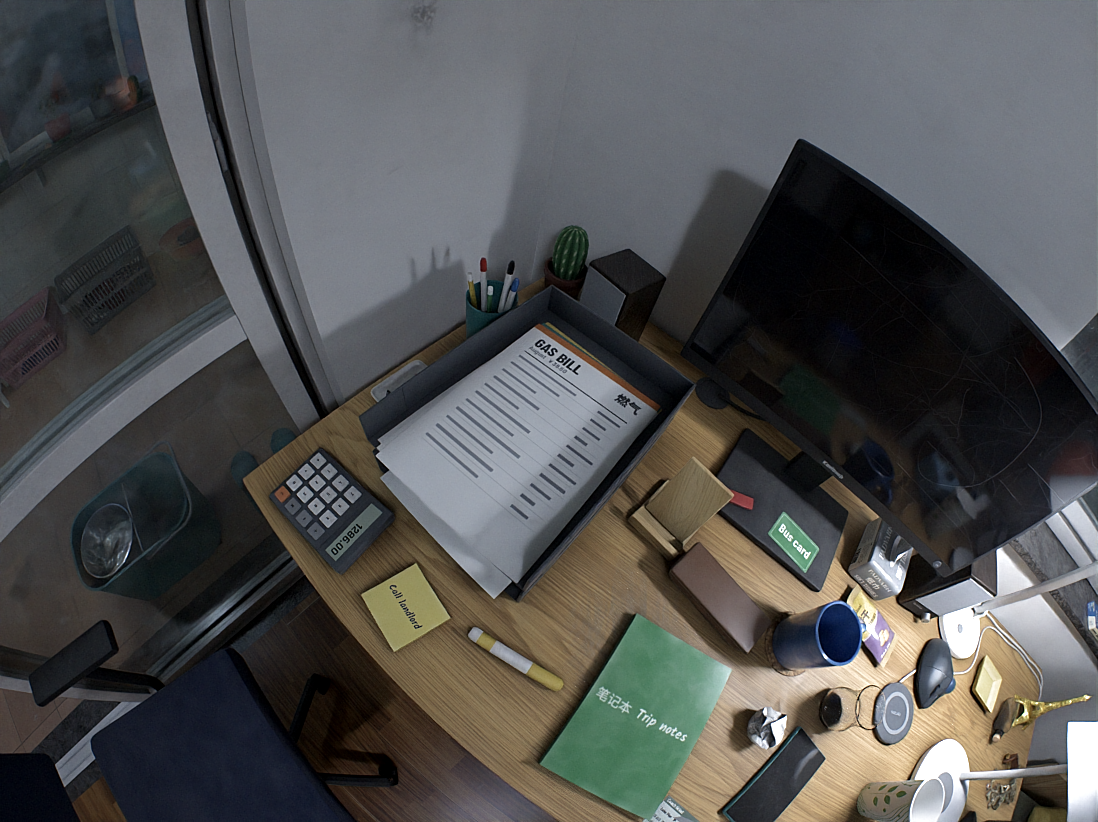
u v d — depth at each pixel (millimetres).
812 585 512
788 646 429
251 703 502
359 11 289
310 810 418
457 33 391
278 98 300
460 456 466
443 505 431
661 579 505
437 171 541
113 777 310
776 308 443
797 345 448
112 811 434
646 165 605
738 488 585
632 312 617
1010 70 190
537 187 742
